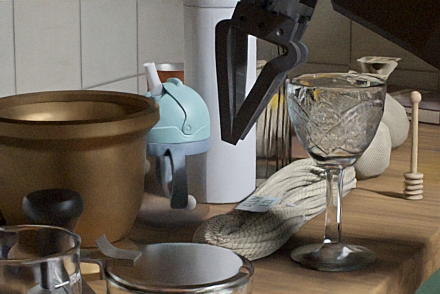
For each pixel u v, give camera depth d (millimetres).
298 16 662
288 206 999
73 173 827
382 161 1172
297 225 978
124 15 1609
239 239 900
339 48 1766
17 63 1392
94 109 940
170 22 1732
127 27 1620
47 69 1452
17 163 833
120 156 843
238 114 684
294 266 895
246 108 679
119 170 846
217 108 1061
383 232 987
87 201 836
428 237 971
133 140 850
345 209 1064
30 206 770
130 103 927
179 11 1754
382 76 1183
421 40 298
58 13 1461
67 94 944
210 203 1084
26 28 1401
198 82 1063
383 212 1053
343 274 874
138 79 1663
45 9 1434
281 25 656
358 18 314
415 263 927
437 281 1080
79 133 810
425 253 952
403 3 303
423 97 1571
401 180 1177
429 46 296
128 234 894
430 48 296
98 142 822
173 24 1741
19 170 834
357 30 1746
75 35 1502
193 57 1061
